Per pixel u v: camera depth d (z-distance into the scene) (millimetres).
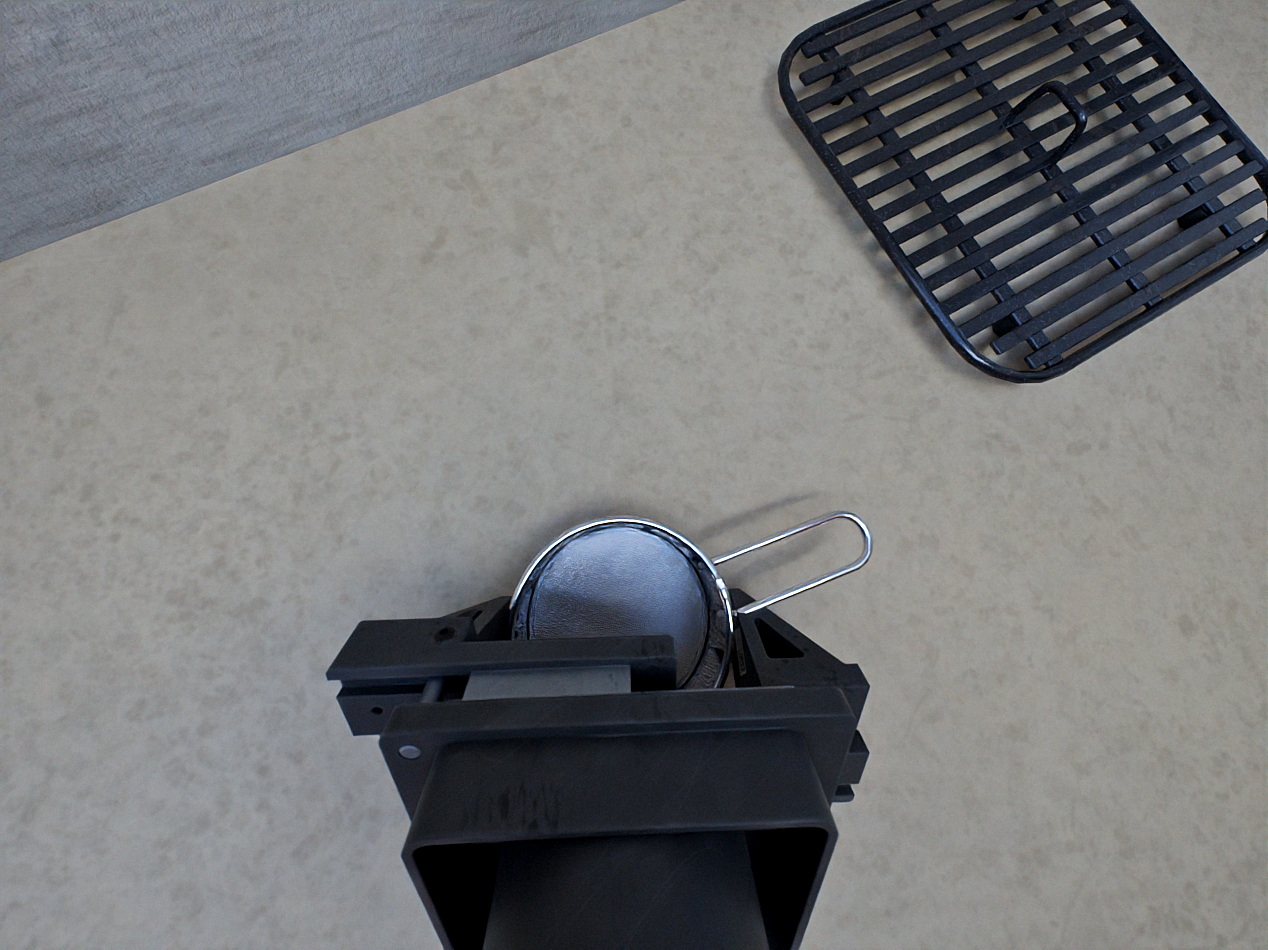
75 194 284
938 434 212
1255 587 208
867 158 220
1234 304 235
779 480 204
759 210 228
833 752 107
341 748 174
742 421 207
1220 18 269
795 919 109
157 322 199
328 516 189
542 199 221
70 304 198
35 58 229
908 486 207
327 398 198
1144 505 212
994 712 191
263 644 179
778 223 227
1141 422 220
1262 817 191
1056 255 234
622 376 208
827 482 205
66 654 174
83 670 174
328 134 323
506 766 96
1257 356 230
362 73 300
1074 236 219
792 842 110
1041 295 212
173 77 259
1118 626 201
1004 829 183
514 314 210
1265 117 258
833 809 181
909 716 189
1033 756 189
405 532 190
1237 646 203
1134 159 248
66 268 201
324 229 212
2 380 191
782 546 198
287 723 174
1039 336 210
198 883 164
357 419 197
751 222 226
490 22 311
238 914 163
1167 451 218
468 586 187
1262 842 189
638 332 212
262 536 186
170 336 198
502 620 159
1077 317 228
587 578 191
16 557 179
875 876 178
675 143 232
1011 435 214
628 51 240
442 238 214
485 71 337
